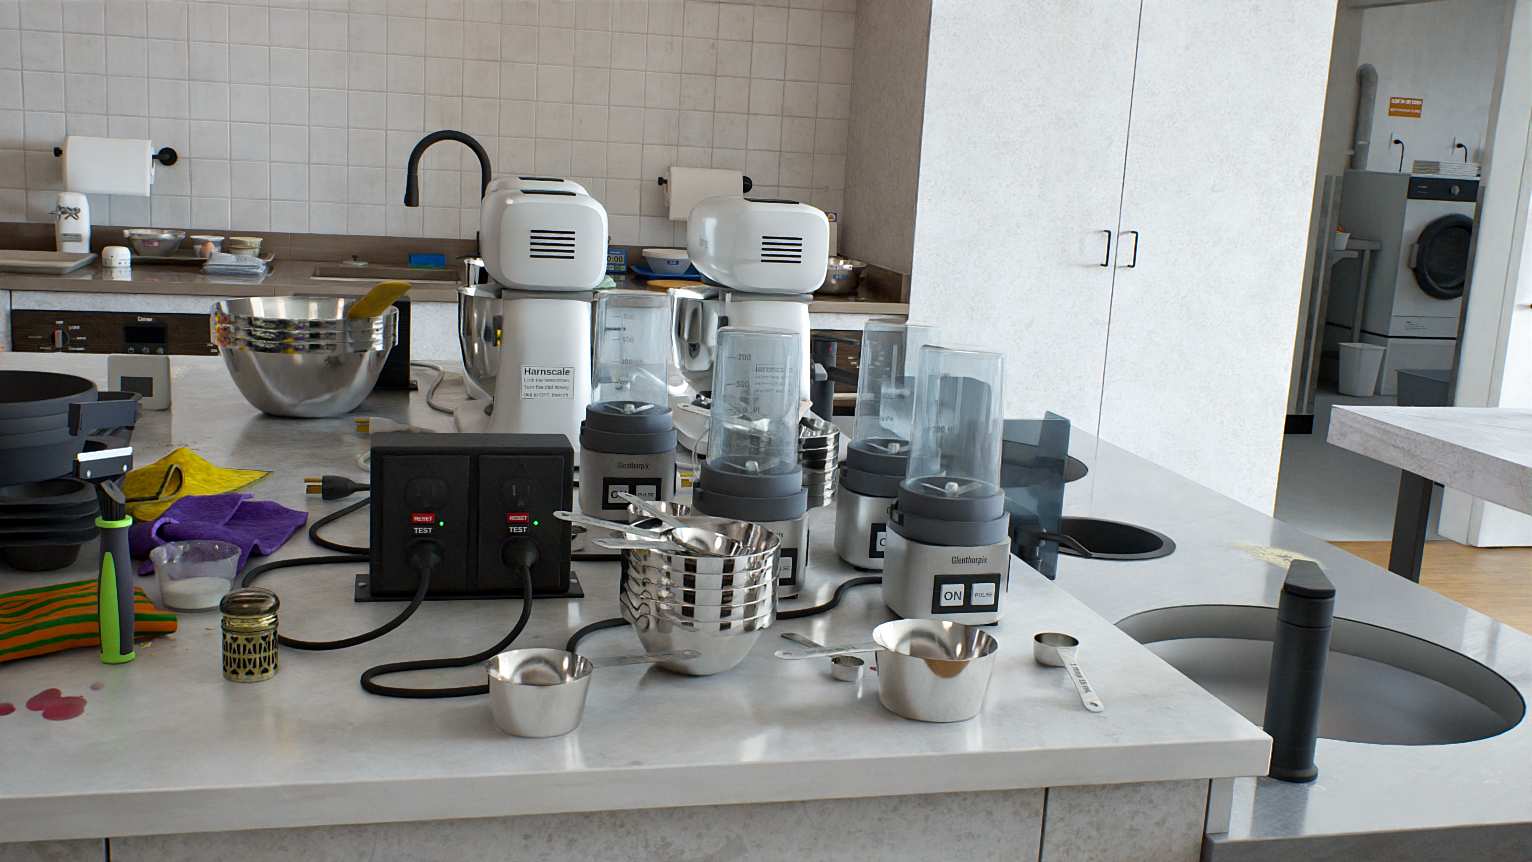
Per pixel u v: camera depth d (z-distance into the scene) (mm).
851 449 1438
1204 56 4245
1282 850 1117
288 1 4275
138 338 3737
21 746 946
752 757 993
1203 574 1804
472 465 1262
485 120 4467
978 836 1067
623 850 1005
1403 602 1736
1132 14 4170
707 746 1006
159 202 4300
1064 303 4294
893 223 4318
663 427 1556
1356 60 7360
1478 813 1175
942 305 4209
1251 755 1078
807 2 4622
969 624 1278
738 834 1022
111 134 4236
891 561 1301
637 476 1543
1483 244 5517
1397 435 3541
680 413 2010
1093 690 1152
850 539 1432
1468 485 3307
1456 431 3519
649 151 4599
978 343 4257
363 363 1967
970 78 4097
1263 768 1082
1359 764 1258
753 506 1294
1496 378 5447
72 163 4110
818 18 4640
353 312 1927
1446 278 9388
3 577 1271
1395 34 9594
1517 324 5385
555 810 961
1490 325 5478
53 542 1268
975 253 4201
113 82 4210
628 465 1539
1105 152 4232
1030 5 4096
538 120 4503
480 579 1277
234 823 913
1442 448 3393
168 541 1329
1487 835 1159
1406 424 3575
